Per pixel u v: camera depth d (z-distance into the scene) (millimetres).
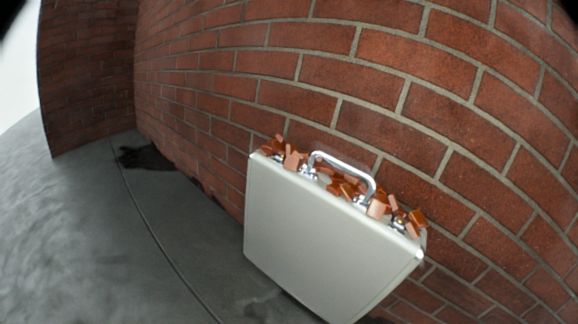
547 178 134
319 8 263
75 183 639
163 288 452
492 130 189
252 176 424
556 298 121
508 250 217
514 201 193
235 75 458
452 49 177
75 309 267
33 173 536
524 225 185
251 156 400
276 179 381
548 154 123
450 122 233
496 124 181
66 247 386
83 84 725
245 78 443
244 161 572
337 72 313
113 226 550
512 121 158
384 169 340
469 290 293
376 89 288
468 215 263
